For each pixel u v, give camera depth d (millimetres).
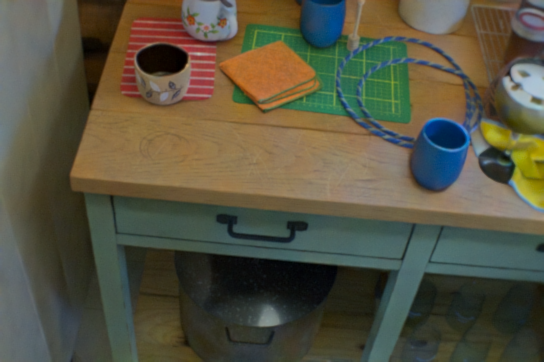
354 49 1360
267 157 1171
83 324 1962
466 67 1361
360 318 1887
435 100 1292
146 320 1838
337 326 1867
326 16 1298
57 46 1513
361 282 1961
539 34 1257
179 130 1197
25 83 1331
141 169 1136
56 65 1528
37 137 1438
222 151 1173
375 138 1218
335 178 1152
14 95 1277
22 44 1290
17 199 1348
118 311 1442
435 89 1312
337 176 1155
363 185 1147
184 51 1228
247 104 1250
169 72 1274
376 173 1165
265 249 1270
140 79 1201
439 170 1098
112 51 1321
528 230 1145
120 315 1452
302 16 1325
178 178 1129
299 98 1265
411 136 1227
